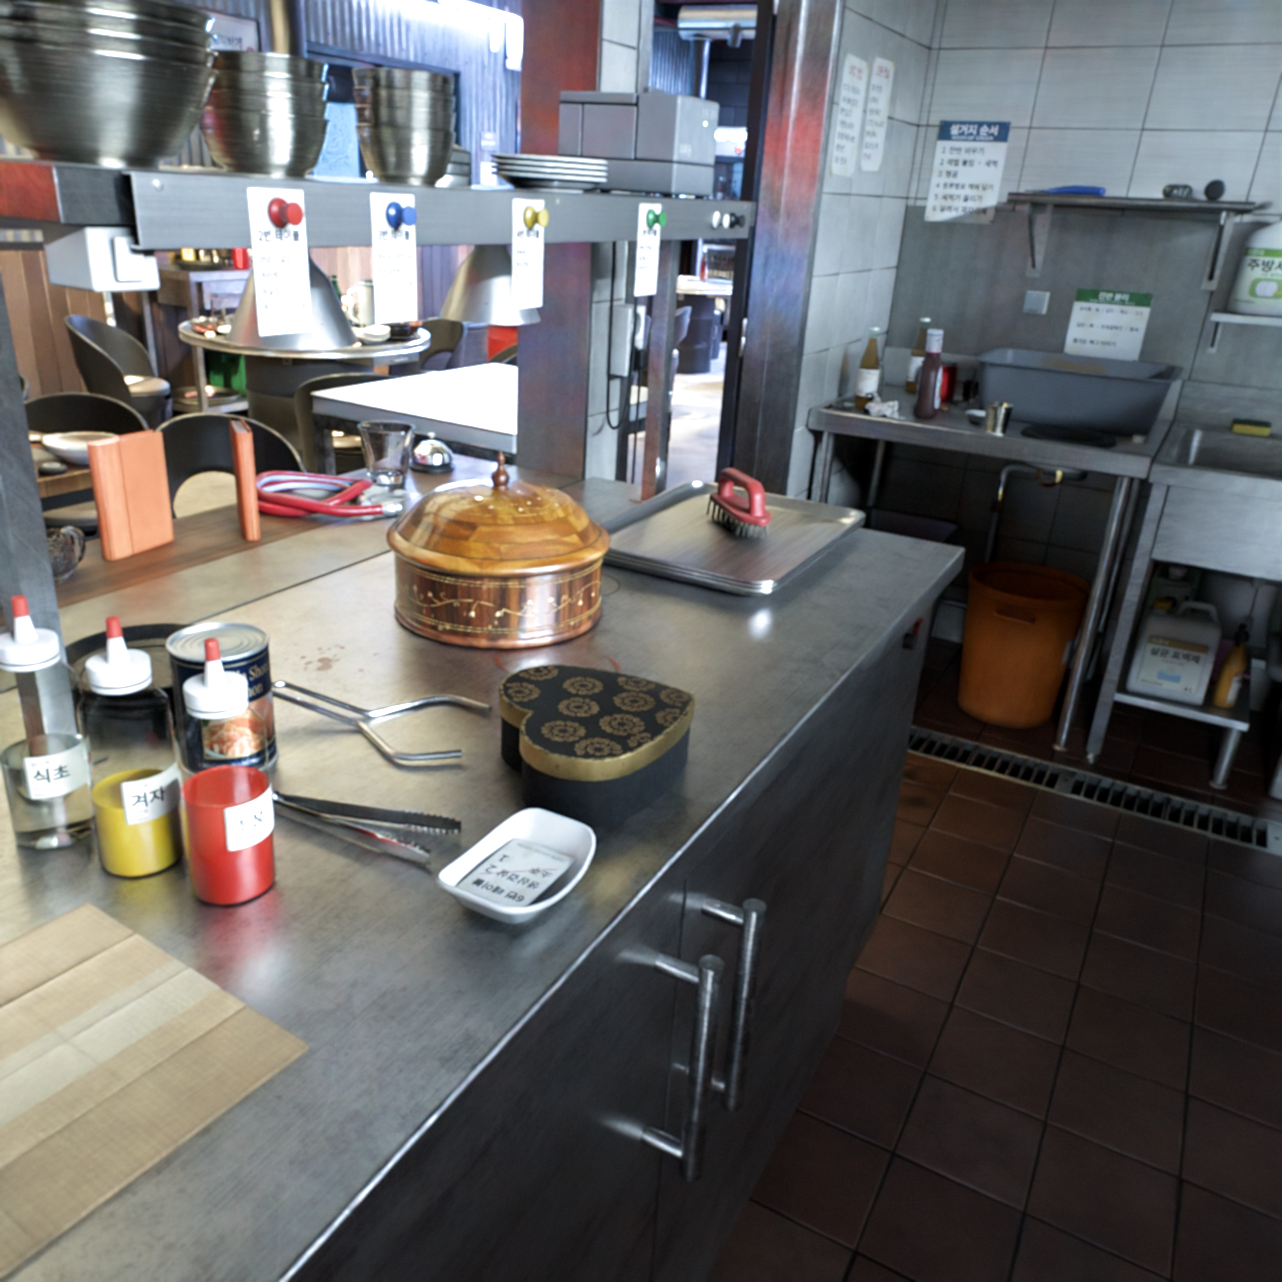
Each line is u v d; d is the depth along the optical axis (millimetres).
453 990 745
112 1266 552
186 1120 630
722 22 8140
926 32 3227
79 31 784
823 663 1304
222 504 4842
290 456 3326
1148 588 3473
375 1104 652
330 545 1601
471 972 762
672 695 1038
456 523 1265
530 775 948
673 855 910
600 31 1769
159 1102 641
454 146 1281
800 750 1214
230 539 1602
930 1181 1721
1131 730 3258
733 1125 1337
